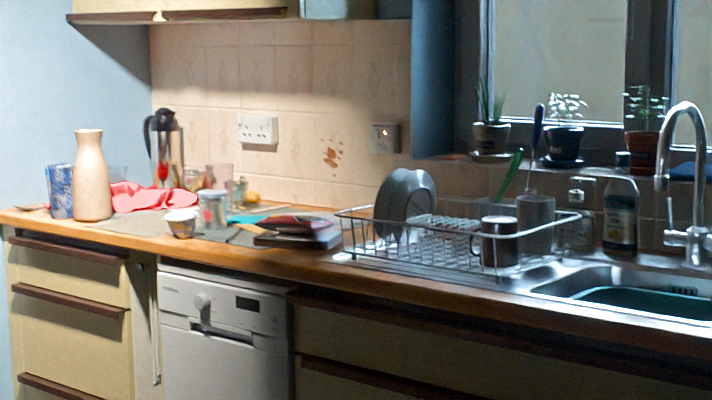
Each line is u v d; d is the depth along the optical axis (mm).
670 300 2160
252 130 3138
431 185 2426
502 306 1966
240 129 3170
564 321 1886
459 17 2909
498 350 2015
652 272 2231
